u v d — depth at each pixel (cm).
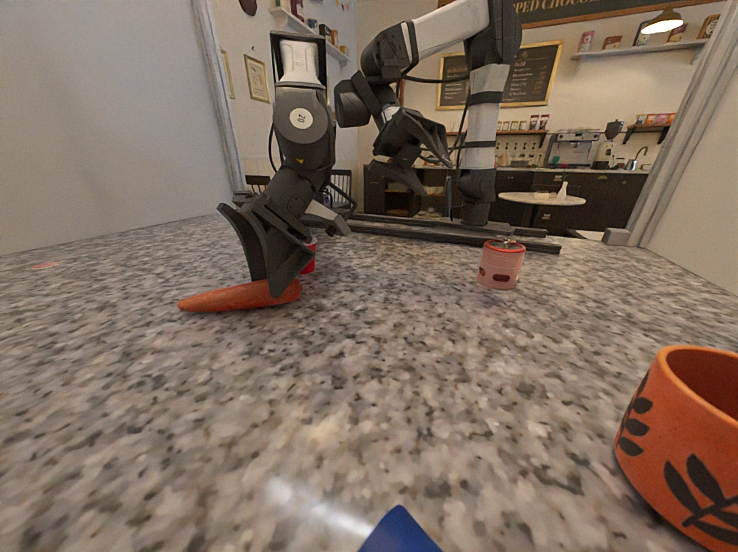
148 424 20.7
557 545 14.6
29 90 53.6
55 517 15.5
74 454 18.7
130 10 66.0
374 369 26.4
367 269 49.9
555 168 379.7
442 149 45.6
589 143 353.8
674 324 34.6
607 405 23.0
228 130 91.3
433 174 463.7
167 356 27.7
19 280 43.4
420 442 19.7
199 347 29.0
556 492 16.9
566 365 27.4
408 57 45.8
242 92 251.7
